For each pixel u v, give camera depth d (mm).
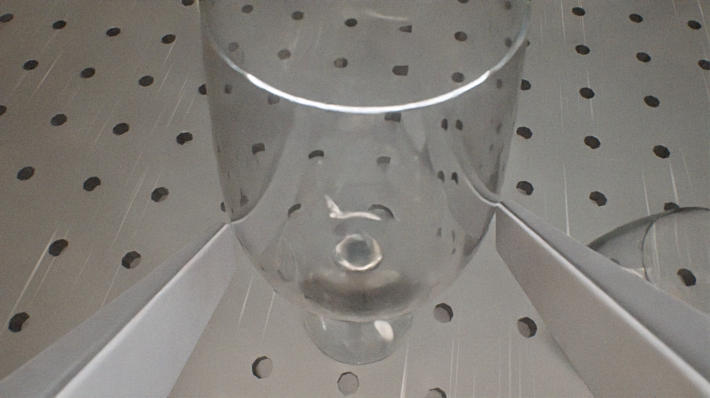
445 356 261
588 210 308
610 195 314
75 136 335
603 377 67
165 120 343
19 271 284
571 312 77
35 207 306
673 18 402
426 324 270
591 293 69
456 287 281
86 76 373
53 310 273
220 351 262
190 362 259
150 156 327
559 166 325
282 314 272
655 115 348
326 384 253
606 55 379
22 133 336
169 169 322
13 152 328
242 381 254
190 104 351
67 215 304
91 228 299
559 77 367
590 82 364
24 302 275
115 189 314
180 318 86
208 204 308
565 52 380
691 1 413
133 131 338
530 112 349
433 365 259
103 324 69
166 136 336
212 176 319
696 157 329
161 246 293
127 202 309
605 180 319
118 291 279
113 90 357
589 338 71
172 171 321
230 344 264
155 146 331
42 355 61
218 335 266
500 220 115
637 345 58
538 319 272
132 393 68
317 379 255
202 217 304
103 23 394
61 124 353
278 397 250
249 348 263
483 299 277
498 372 257
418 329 268
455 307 275
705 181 319
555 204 310
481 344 264
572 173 322
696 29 403
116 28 394
